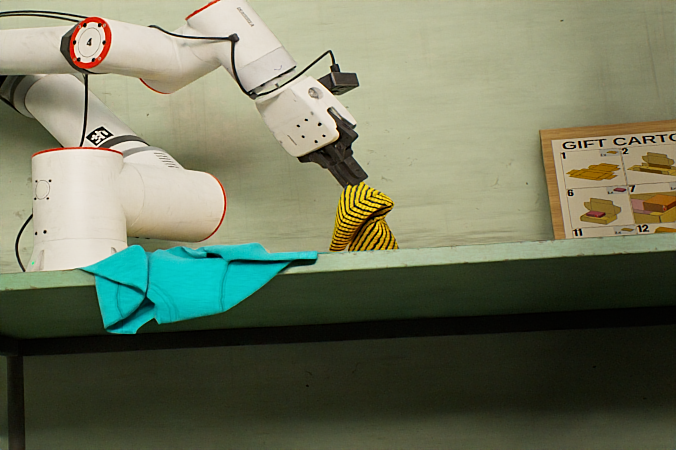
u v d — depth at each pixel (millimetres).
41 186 1993
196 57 2011
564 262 1663
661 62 2319
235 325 2241
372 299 1960
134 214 2019
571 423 2214
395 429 2271
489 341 2272
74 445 2380
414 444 2259
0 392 2430
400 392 2283
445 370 2276
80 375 2407
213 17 1969
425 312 2137
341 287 1826
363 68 2427
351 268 1677
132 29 1989
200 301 1685
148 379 2380
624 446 2189
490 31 2393
